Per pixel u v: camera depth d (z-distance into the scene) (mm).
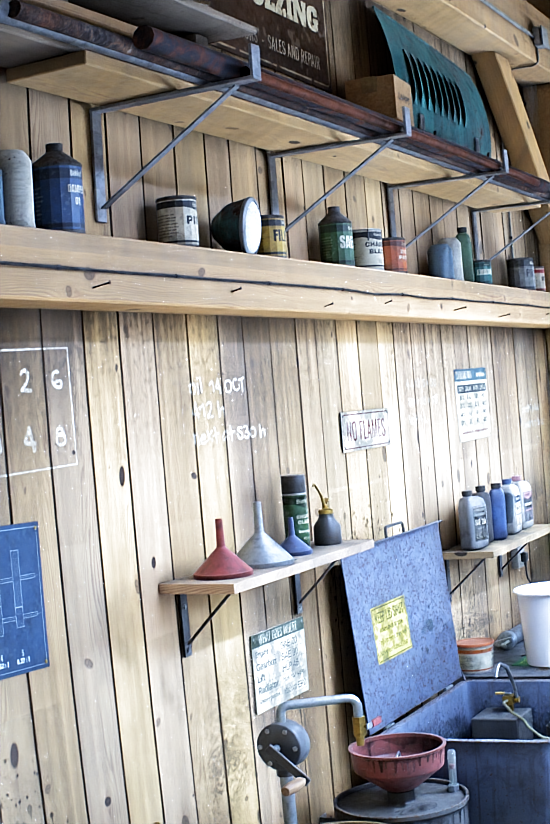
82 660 2795
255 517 3316
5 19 2232
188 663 3175
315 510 3851
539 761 3605
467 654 4560
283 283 3467
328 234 3917
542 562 5801
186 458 3249
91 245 2718
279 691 3558
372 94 4143
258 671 3465
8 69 2663
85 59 2584
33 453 2711
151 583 3061
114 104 2947
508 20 5294
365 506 4167
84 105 2962
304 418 3835
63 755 2699
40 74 2631
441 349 4875
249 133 3438
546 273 6074
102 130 3022
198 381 3326
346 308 3823
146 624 3027
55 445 2781
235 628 3388
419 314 4327
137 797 2924
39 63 2629
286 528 3588
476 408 5151
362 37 4448
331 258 3914
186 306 3051
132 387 3059
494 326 5438
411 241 4496
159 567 3097
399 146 3800
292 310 3522
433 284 4463
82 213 2723
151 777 2982
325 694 3815
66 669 2742
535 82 6024
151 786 2978
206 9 2821
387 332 4435
